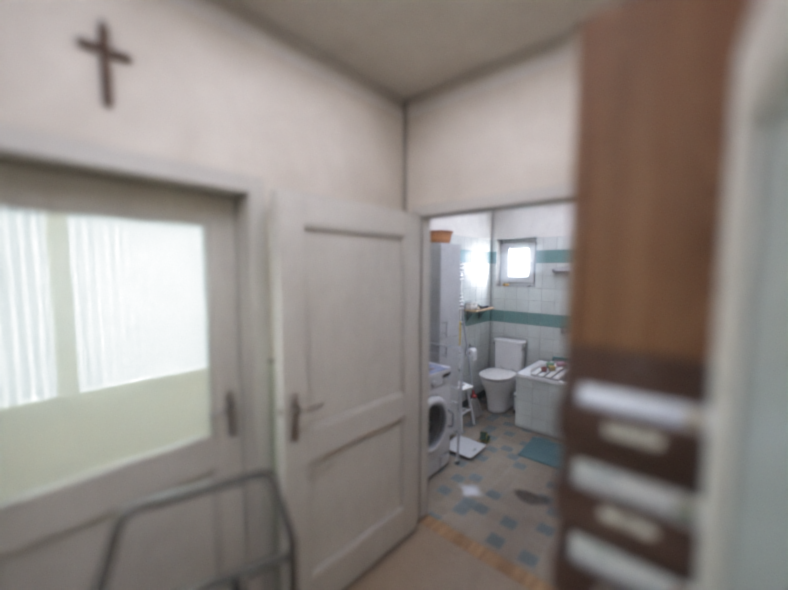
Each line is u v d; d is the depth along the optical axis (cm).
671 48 64.5
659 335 68.2
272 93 148.7
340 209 162.8
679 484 66.9
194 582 149.9
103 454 124.0
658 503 68.3
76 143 103.1
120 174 116.4
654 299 68.4
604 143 72.5
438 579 184.5
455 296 324.6
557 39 153.9
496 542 209.5
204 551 152.4
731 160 51.1
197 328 145.2
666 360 67.1
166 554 141.1
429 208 205.6
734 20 58.9
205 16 127.6
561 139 156.0
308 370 155.4
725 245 51.6
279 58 150.2
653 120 66.9
